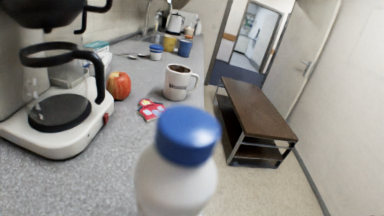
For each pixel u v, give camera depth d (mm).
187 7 2314
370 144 934
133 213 205
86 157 257
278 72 2453
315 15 1637
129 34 1094
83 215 176
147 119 385
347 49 1298
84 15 288
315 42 1619
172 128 87
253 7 6668
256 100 1879
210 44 2624
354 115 1149
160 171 94
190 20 1879
